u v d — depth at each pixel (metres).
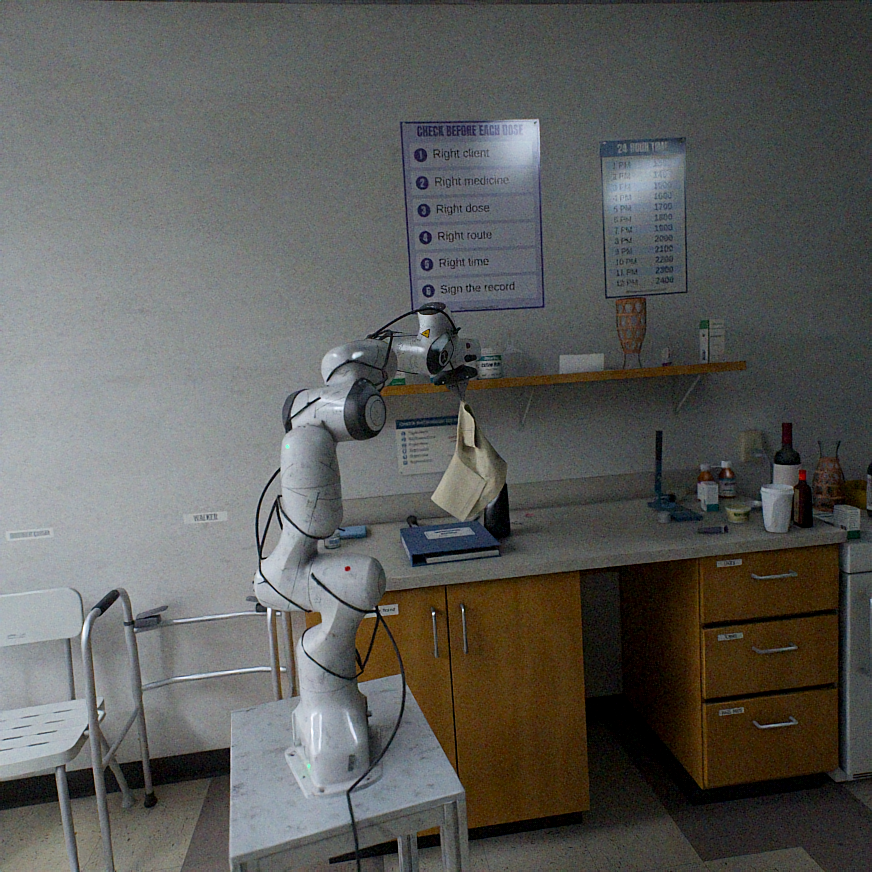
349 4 2.161
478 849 1.966
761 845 1.921
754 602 1.947
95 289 2.160
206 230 2.184
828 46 2.395
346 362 1.239
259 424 2.282
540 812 1.935
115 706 2.333
